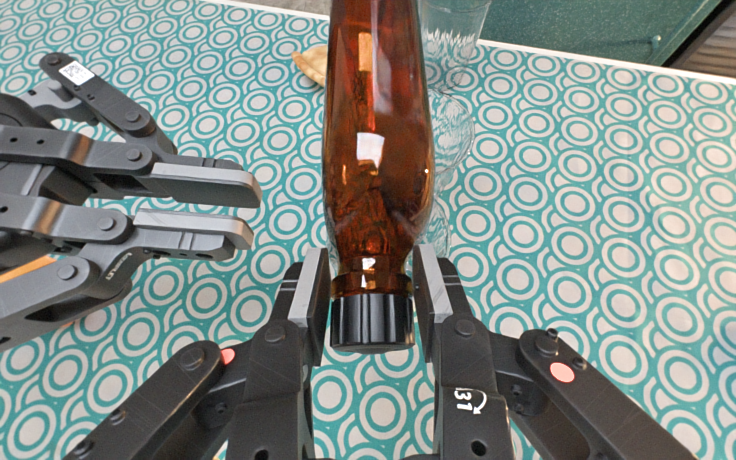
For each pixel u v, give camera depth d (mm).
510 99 431
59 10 535
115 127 146
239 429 58
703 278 335
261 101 446
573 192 377
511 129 413
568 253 350
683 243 350
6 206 108
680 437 285
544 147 401
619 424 62
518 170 391
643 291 332
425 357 99
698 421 289
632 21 537
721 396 295
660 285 334
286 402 62
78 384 319
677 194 371
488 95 435
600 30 562
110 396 314
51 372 324
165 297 349
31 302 102
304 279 102
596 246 352
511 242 357
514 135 410
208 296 347
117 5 535
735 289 330
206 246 120
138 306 346
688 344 312
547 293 335
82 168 123
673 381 301
